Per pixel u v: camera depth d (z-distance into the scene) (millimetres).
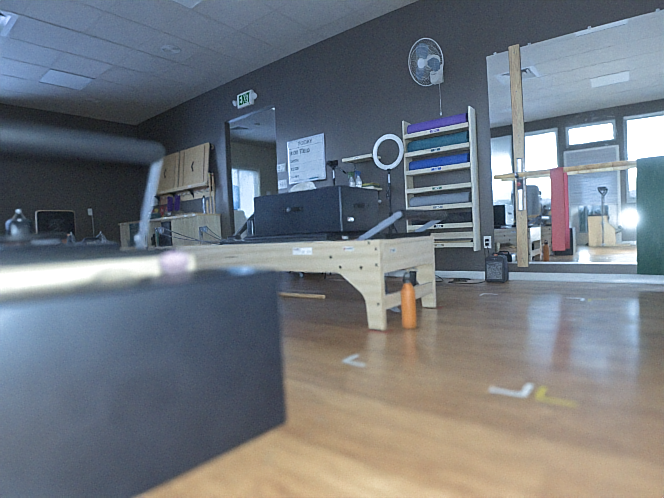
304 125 5033
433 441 921
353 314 2435
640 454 798
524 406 1070
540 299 2595
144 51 4768
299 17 4226
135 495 734
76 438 658
